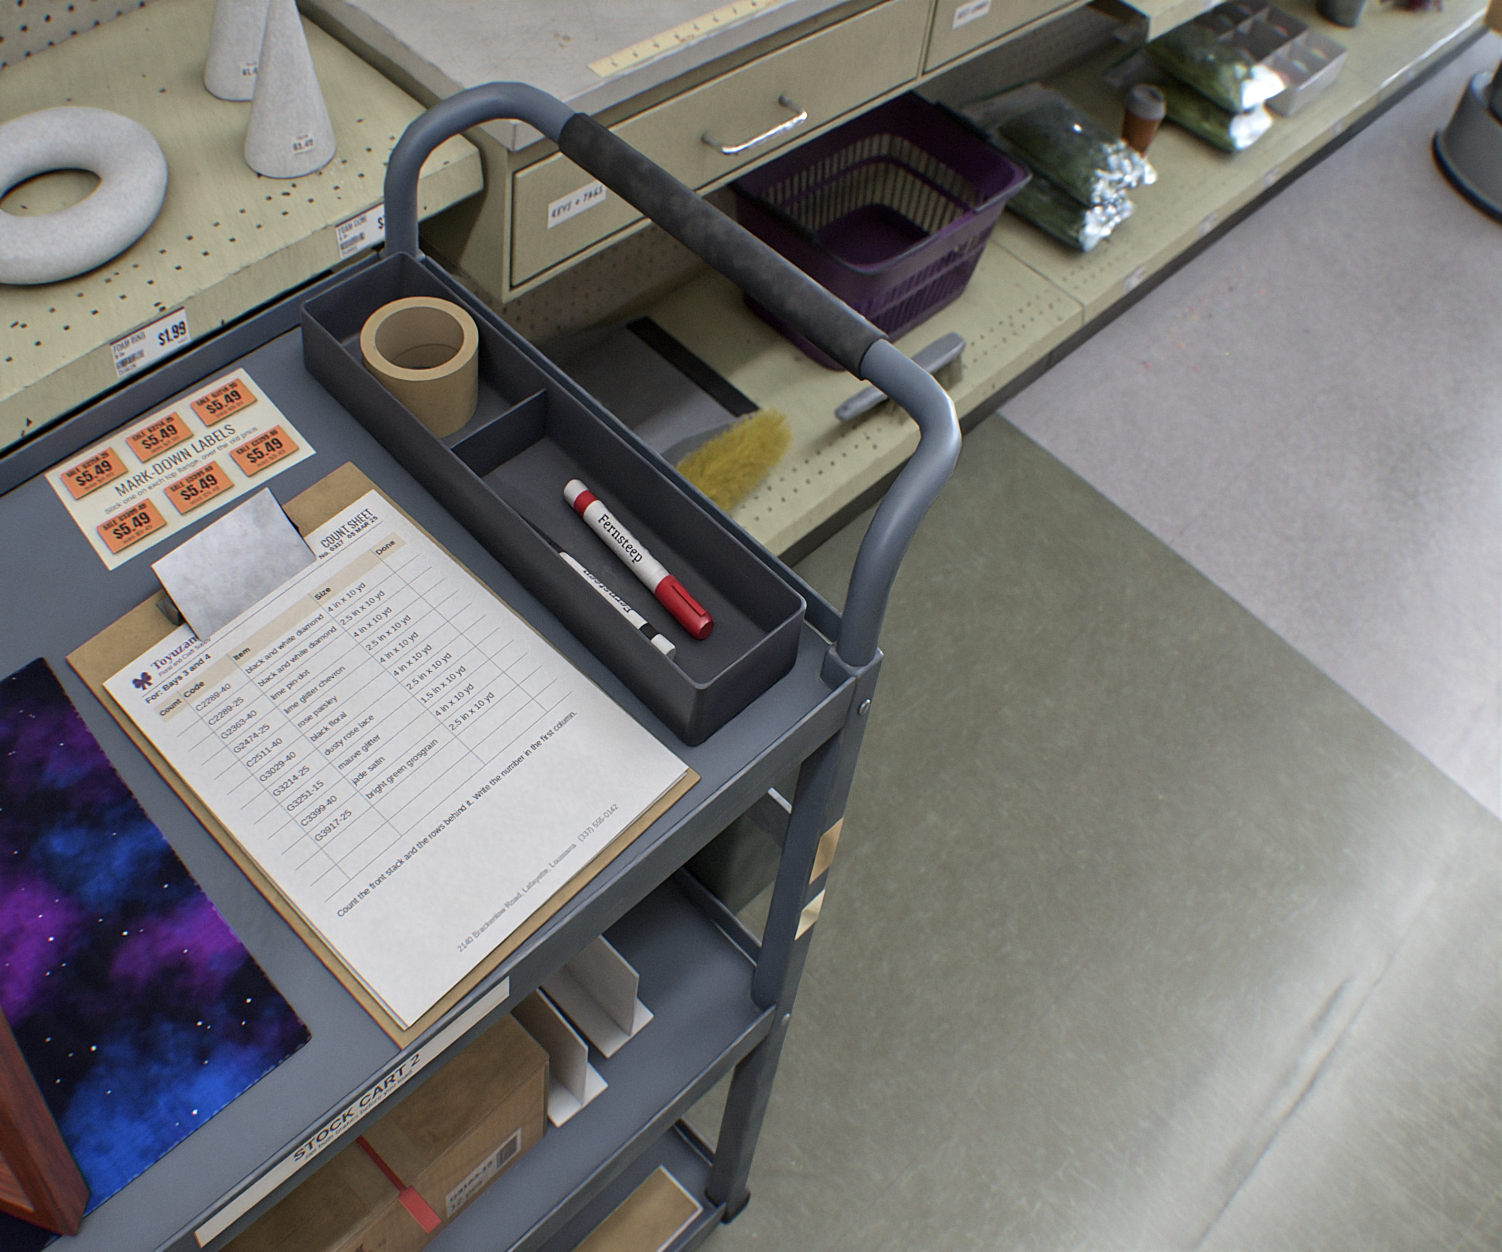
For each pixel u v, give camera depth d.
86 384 1.101
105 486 0.989
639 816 0.876
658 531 1.009
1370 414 2.648
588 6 1.391
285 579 0.949
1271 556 2.384
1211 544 2.384
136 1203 0.701
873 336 0.946
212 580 0.931
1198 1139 1.749
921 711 2.110
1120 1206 1.688
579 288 2.187
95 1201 0.697
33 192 1.205
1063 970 1.879
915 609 2.224
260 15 1.281
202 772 0.855
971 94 2.719
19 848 0.813
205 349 1.051
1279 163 2.855
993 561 2.302
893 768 2.045
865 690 0.955
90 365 1.098
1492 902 2.008
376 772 0.870
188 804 0.845
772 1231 1.633
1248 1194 1.709
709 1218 1.427
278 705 0.890
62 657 0.899
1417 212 3.119
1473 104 3.139
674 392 2.211
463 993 0.796
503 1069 1.030
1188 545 2.376
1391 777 2.130
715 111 1.470
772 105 1.534
